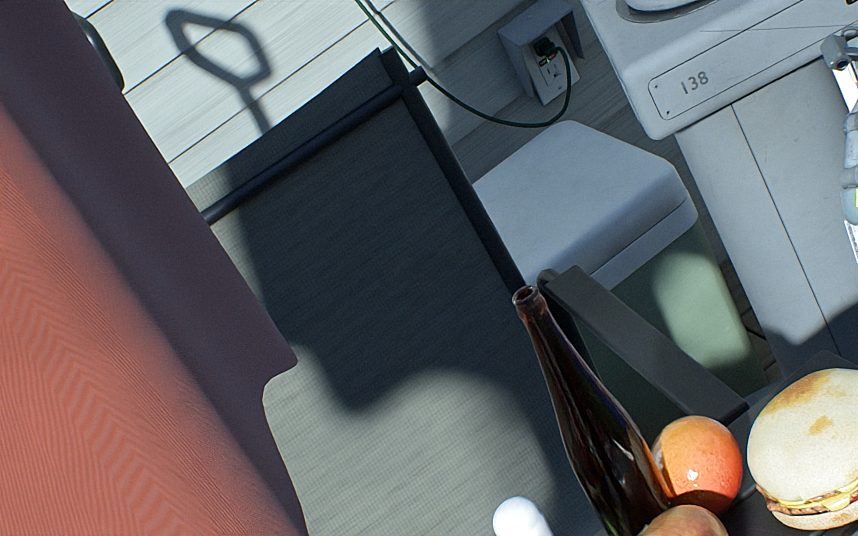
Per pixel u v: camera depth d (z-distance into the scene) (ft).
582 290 7.899
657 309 10.285
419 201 8.219
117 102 3.845
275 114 10.741
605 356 10.225
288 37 10.668
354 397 8.250
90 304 3.296
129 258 3.450
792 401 5.925
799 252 7.617
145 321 3.385
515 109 11.292
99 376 3.307
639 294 10.222
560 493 8.411
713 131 7.449
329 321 8.196
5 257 3.221
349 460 8.272
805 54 7.085
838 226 7.597
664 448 6.037
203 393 3.467
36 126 3.360
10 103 3.293
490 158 11.284
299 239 8.137
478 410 8.362
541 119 11.357
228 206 8.031
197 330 3.669
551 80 11.283
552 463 8.442
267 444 3.670
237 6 10.512
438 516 8.375
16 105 3.317
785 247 7.617
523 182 10.703
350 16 10.769
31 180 3.254
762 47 7.053
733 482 6.028
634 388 10.337
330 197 8.145
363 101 8.130
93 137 3.706
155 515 3.379
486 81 11.170
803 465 5.788
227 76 10.584
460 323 8.308
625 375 10.298
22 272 3.235
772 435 5.878
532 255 10.101
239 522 3.459
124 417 3.333
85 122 3.703
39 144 3.318
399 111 8.163
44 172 3.288
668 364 7.277
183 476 3.392
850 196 6.042
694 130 7.496
